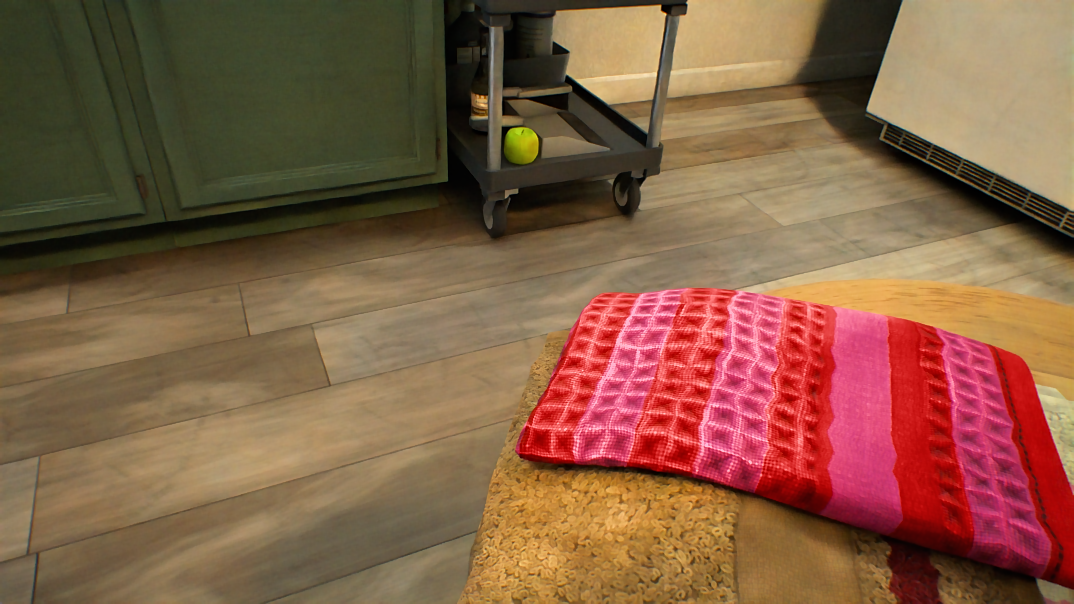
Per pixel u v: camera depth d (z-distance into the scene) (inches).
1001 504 6.53
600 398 7.65
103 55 46.80
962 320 11.65
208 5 47.33
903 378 7.92
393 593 35.24
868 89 103.03
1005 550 6.13
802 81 103.53
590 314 9.16
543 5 50.90
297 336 50.73
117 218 52.89
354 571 36.09
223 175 53.94
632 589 6.09
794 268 62.10
